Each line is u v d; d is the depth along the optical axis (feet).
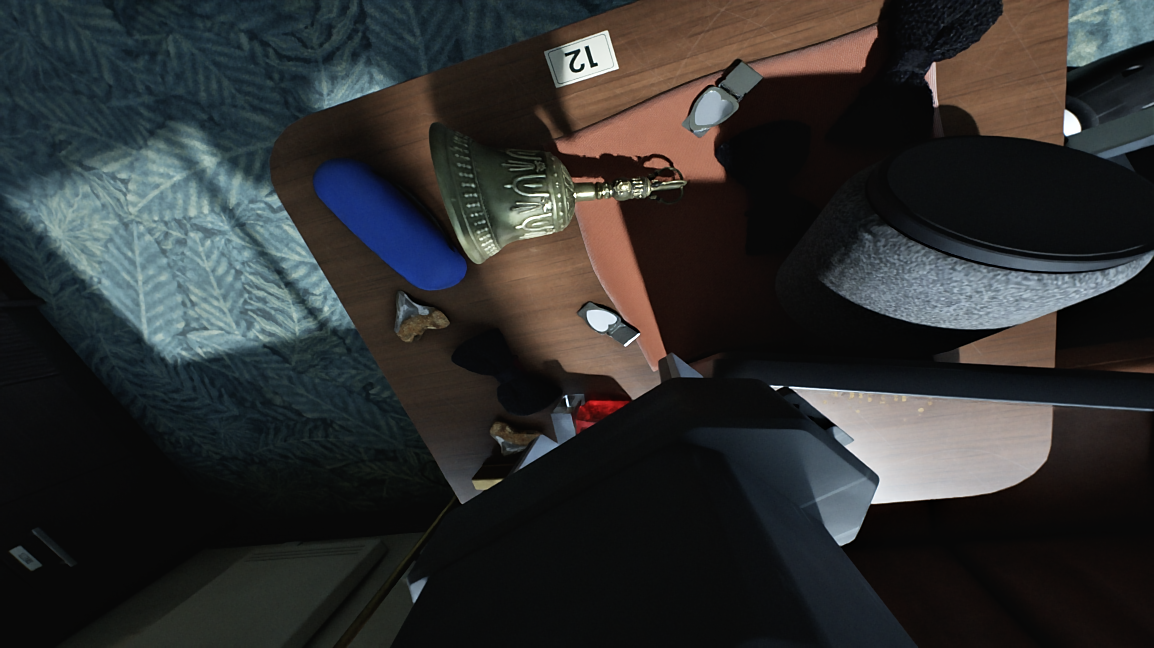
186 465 5.122
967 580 2.096
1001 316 0.582
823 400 1.157
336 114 1.023
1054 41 0.797
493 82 0.950
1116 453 2.063
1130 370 1.909
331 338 4.086
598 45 0.894
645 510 0.188
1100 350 2.079
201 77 3.261
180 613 3.520
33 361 4.173
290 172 1.096
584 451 0.279
